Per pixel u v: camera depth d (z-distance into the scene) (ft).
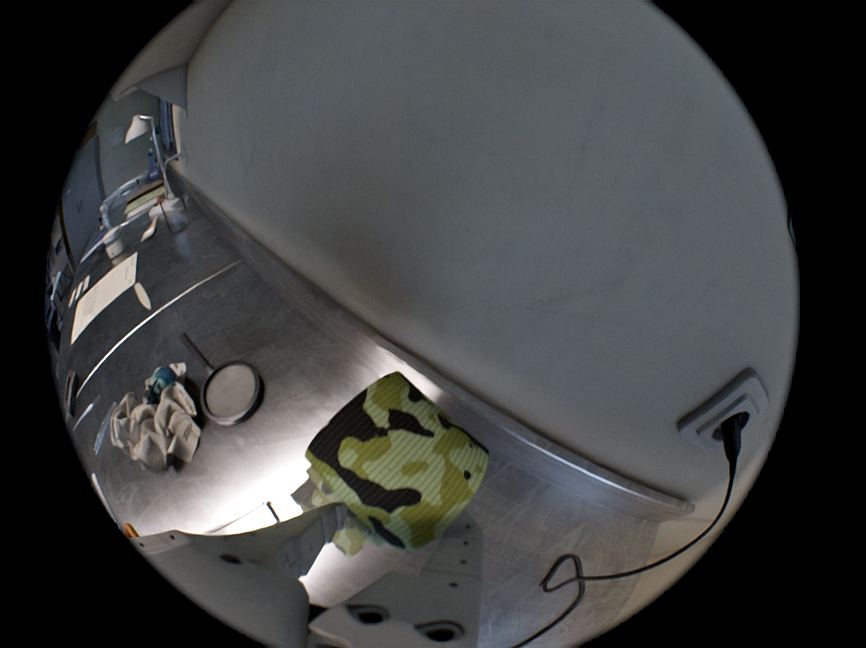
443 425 0.242
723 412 0.196
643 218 0.237
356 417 0.213
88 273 0.766
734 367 0.183
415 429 0.220
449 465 0.200
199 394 0.658
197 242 1.368
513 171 0.319
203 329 0.872
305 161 0.567
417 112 0.340
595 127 0.214
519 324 0.474
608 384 0.409
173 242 1.328
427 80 0.294
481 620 0.262
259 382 0.748
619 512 0.518
